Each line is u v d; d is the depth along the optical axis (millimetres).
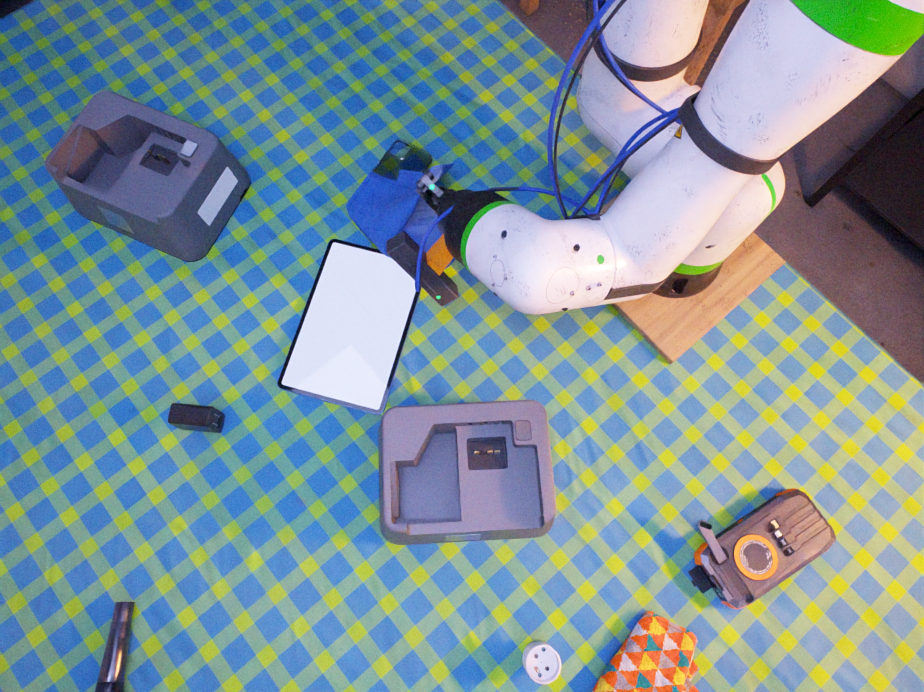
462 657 826
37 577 852
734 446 915
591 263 688
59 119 1079
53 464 899
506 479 807
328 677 818
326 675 818
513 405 813
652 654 804
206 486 891
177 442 910
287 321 969
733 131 564
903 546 875
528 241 674
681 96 780
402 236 802
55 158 926
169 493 888
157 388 934
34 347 952
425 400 932
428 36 1142
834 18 466
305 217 1025
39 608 840
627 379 945
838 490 897
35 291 981
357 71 1116
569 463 906
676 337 950
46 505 881
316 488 891
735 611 847
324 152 1064
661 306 965
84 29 1139
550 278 667
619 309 968
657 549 870
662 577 859
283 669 820
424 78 1113
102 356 949
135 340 957
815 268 1975
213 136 935
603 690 791
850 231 2016
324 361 941
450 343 960
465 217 767
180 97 1095
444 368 948
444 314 975
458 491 847
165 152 957
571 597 850
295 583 852
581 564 863
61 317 968
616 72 748
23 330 961
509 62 1125
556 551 868
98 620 836
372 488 892
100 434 913
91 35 1135
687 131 601
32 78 1104
